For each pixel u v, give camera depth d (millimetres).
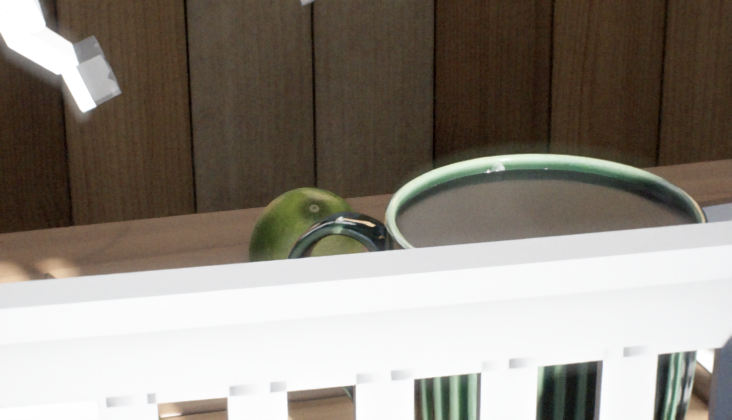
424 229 476
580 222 479
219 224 702
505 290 276
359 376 284
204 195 2004
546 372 444
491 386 289
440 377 458
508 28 2010
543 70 2042
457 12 1988
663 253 279
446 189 501
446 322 283
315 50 1966
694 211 476
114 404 278
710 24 2070
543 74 2044
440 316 282
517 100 2049
